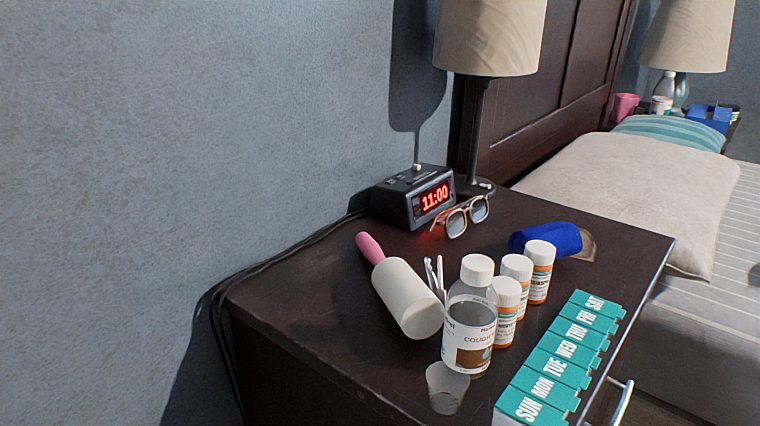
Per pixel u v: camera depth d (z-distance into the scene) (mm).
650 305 878
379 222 784
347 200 797
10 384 469
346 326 559
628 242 744
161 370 605
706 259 835
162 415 629
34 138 423
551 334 512
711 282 913
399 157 879
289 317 571
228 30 536
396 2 743
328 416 574
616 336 554
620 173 1028
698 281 915
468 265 449
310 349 525
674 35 1712
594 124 1672
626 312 593
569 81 1304
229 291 613
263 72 590
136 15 457
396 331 554
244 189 622
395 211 764
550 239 650
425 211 780
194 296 611
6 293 442
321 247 712
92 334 519
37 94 414
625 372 940
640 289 636
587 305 557
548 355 484
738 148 2255
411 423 453
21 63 399
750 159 2241
